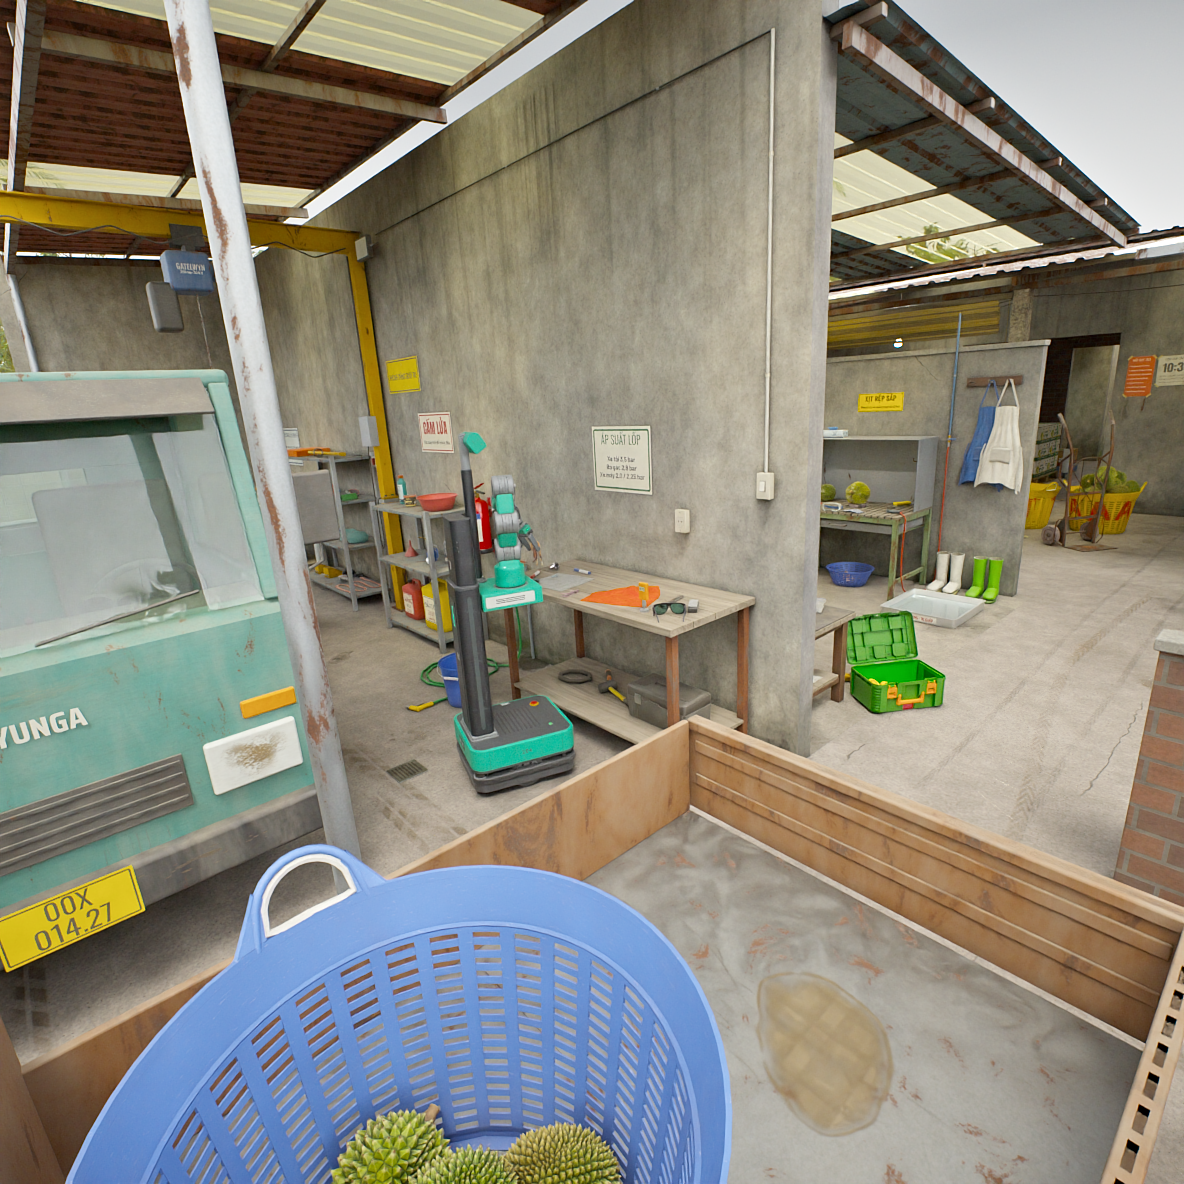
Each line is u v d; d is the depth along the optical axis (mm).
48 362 6854
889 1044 1257
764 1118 1140
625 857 1817
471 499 3086
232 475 2141
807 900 1626
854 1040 1268
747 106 2663
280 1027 955
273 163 4876
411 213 4686
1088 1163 1043
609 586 3507
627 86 3074
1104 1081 1165
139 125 4030
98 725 1886
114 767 1923
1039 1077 1179
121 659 1906
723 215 2857
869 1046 1254
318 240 5121
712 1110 740
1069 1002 1307
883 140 3337
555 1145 973
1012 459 5221
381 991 1059
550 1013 1080
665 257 3135
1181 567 6086
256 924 955
